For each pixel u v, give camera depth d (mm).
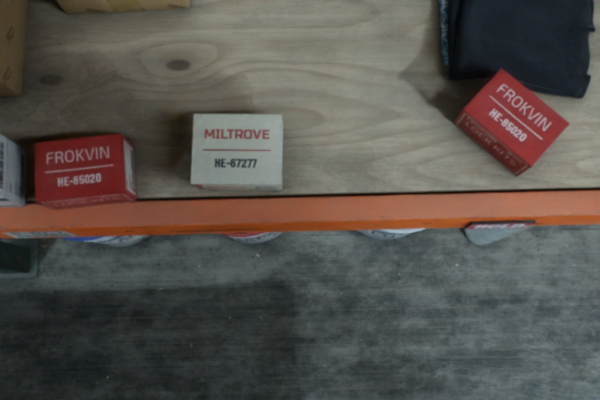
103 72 1072
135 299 1893
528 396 1837
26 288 1901
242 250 1918
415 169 1039
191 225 1027
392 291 1893
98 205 1031
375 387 1844
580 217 1041
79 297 1895
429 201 1029
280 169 968
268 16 1089
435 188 1033
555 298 1887
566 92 1037
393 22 1086
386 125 1053
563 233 1922
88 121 1057
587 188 1045
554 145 1045
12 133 1054
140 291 1897
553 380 1845
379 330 1873
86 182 967
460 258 1910
